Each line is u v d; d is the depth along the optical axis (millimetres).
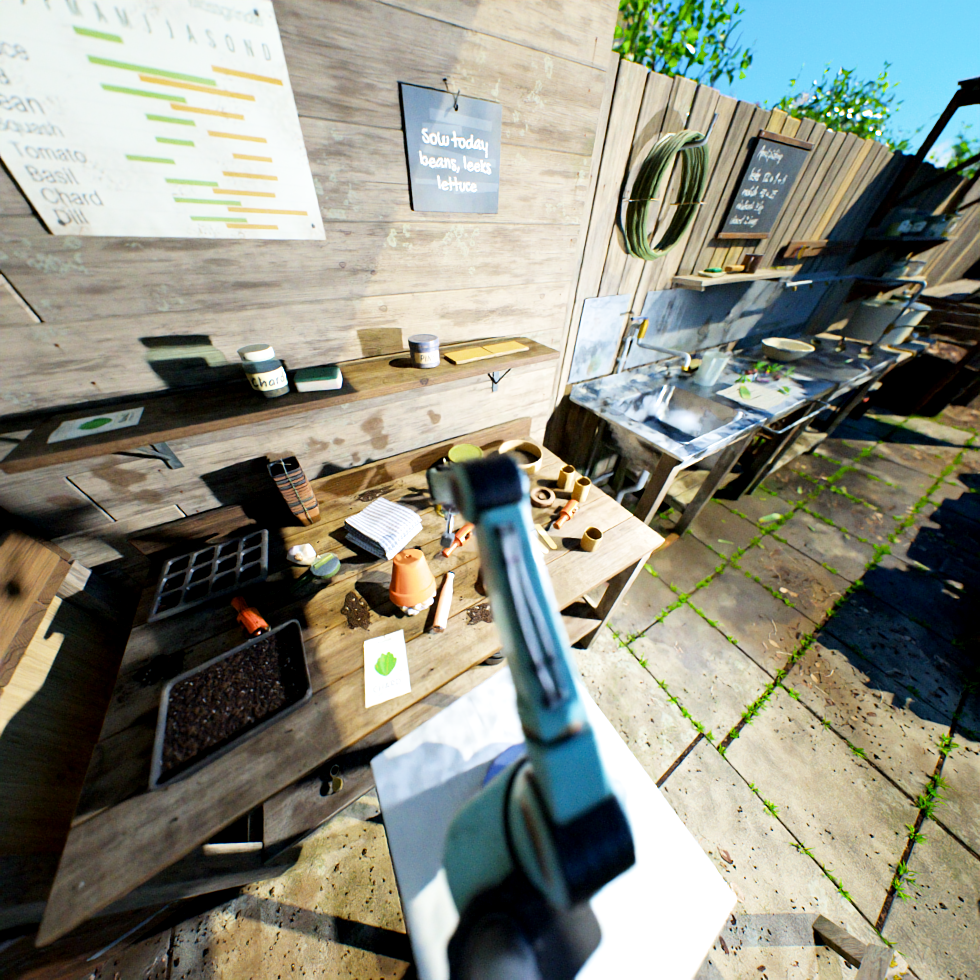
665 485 1189
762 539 1907
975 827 991
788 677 1318
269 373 638
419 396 994
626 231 1090
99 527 753
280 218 608
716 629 1479
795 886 898
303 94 542
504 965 177
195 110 493
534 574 262
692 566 1748
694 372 1741
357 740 549
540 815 234
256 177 563
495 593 268
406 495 1037
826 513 2088
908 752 1132
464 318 924
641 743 1144
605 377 1516
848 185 1720
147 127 480
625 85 872
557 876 215
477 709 542
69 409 613
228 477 838
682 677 1315
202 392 690
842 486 2312
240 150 537
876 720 1206
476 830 315
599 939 264
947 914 864
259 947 813
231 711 539
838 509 2120
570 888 210
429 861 412
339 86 557
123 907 471
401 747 502
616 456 2143
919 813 1017
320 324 747
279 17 488
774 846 956
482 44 619
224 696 557
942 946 825
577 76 729
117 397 641
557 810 221
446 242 786
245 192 567
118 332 589
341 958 803
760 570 1733
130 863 435
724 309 1772
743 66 2693
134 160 490
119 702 582
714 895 393
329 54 532
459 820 321
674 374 1714
